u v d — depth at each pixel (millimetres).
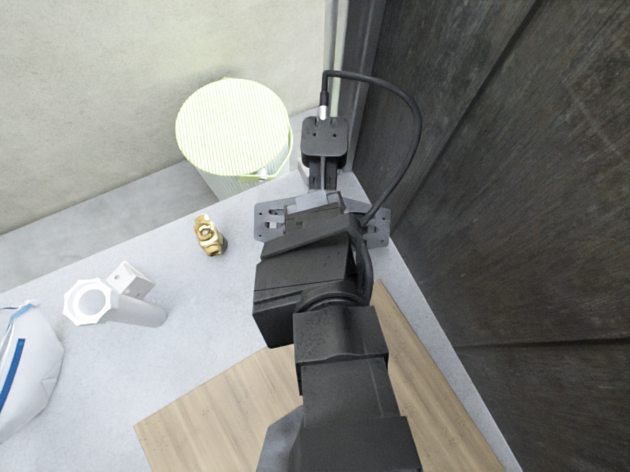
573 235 230
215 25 993
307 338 181
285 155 1162
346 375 165
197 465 456
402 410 477
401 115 364
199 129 1075
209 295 525
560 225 236
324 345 176
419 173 381
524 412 394
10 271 1314
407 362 494
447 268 417
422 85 310
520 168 247
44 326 464
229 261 539
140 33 920
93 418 477
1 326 508
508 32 210
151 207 1392
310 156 350
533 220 257
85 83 972
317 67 1323
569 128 201
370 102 417
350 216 238
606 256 214
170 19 923
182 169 1440
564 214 229
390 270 539
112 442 469
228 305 521
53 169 1184
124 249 542
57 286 525
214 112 1091
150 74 1036
